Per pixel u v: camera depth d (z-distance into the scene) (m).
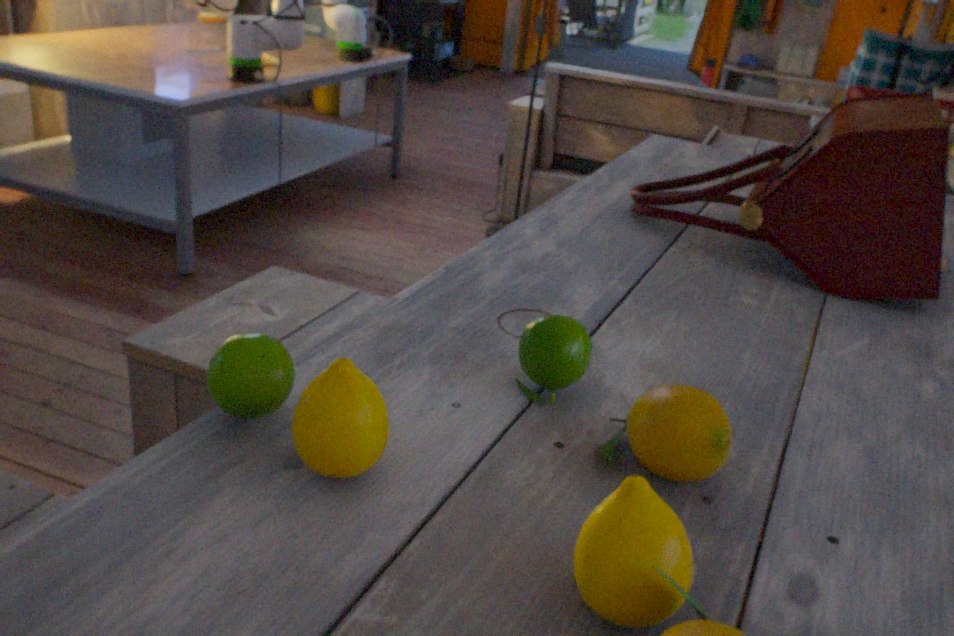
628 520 0.398
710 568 0.466
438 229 4.196
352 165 5.072
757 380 0.680
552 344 0.589
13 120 4.331
